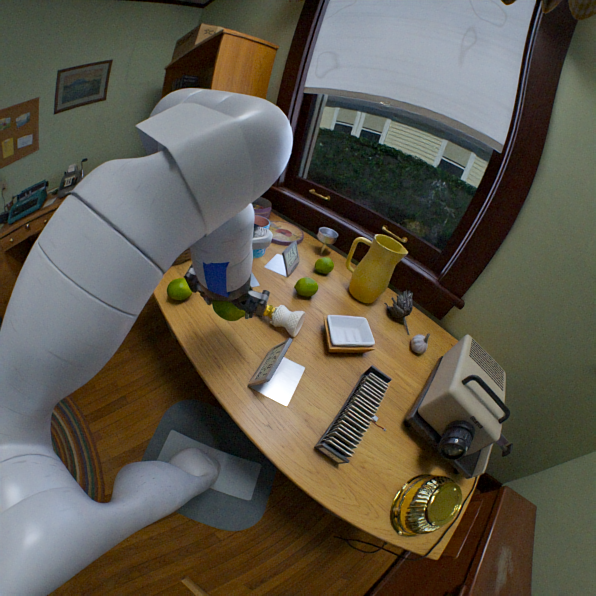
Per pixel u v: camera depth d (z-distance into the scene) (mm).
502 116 259
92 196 55
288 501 621
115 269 64
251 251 231
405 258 680
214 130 73
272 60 625
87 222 53
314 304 594
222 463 525
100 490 344
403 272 687
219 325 471
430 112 422
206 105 83
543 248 310
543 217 284
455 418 262
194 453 333
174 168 70
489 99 259
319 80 603
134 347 1031
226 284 231
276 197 991
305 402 374
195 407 664
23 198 558
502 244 420
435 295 624
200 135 71
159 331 1165
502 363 487
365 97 533
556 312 297
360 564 289
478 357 355
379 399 346
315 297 617
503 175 335
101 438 575
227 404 339
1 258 445
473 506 295
